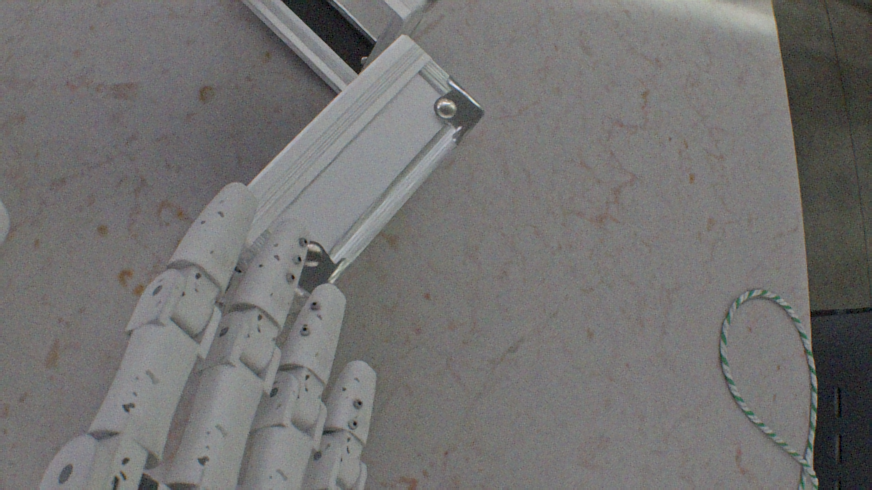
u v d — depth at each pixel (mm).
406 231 318
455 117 229
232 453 126
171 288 127
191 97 293
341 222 211
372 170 217
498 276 331
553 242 345
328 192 211
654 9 398
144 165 281
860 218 1570
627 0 391
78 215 267
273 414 148
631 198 367
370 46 320
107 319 265
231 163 294
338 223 210
